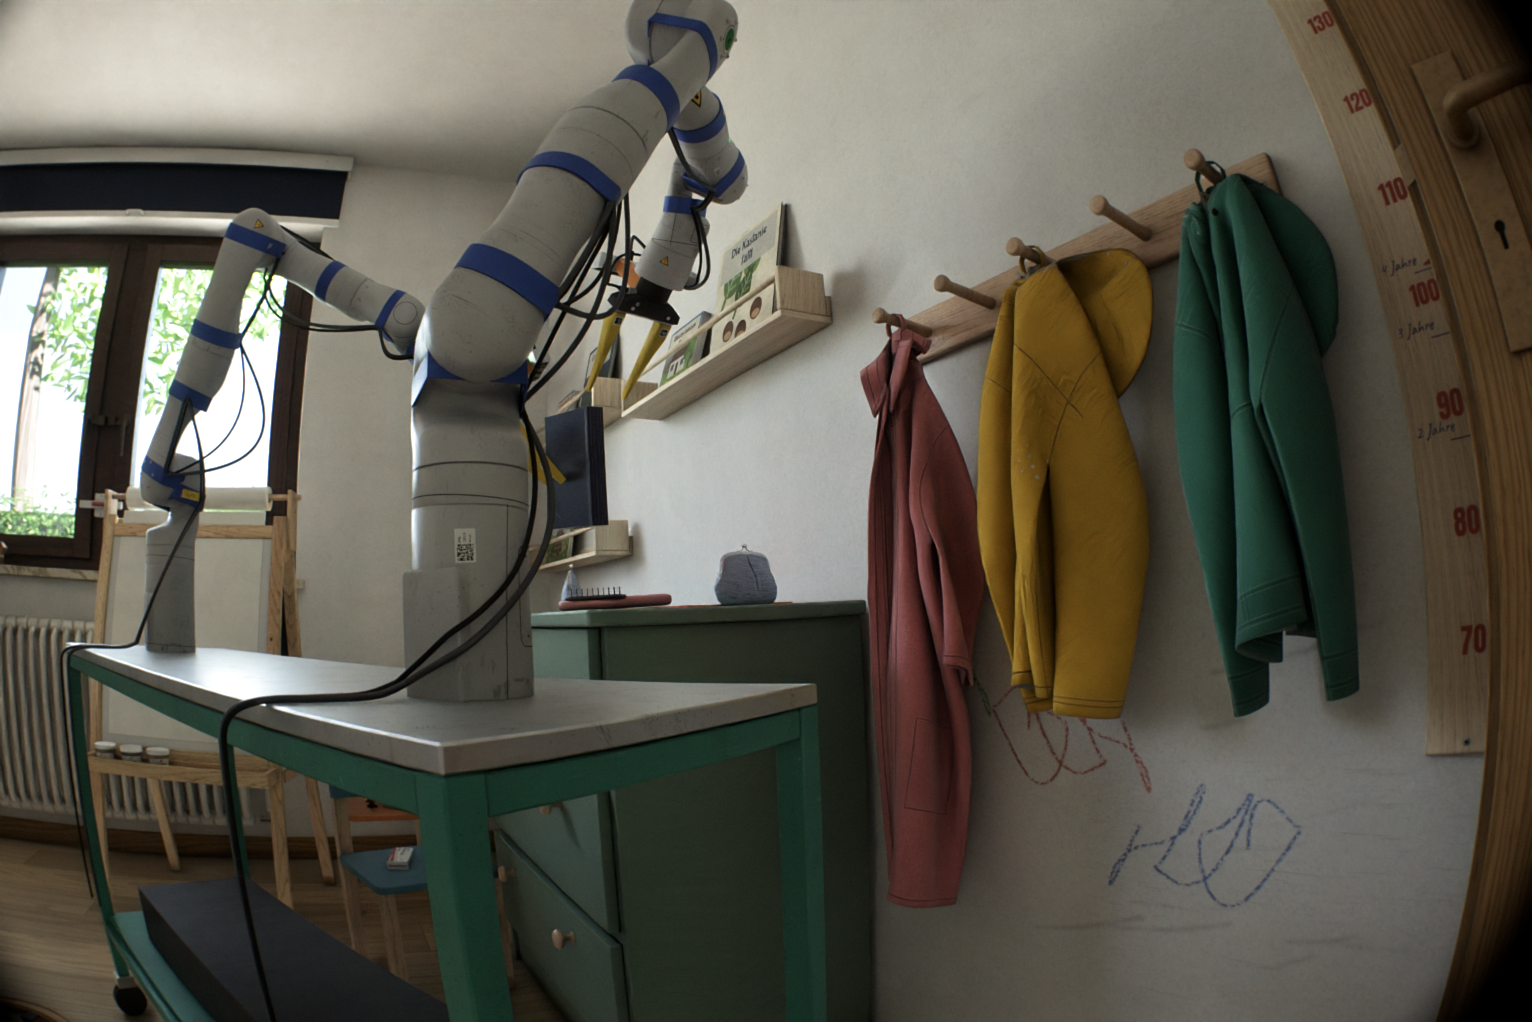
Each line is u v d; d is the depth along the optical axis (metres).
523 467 0.609
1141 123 0.784
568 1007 1.244
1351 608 0.520
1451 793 0.447
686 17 0.728
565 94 2.377
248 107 2.109
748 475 1.561
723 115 0.937
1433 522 0.494
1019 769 0.932
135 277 2.256
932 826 0.916
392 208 2.652
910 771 0.924
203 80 1.902
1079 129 0.868
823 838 1.119
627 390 1.225
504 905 1.436
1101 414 0.769
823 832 1.121
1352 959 0.492
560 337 2.737
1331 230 0.588
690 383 1.639
